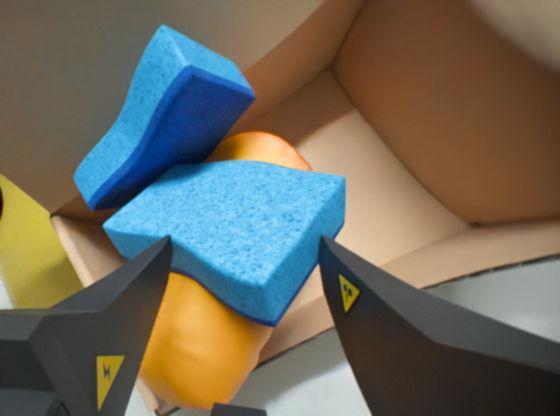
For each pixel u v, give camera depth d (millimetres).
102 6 154
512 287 228
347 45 225
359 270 89
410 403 74
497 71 171
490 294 229
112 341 86
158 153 161
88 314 73
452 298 232
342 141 247
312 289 248
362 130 244
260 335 144
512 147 183
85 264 212
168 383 148
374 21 202
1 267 322
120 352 91
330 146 248
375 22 202
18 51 157
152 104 136
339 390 245
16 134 178
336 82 250
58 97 171
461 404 63
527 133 177
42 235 312
